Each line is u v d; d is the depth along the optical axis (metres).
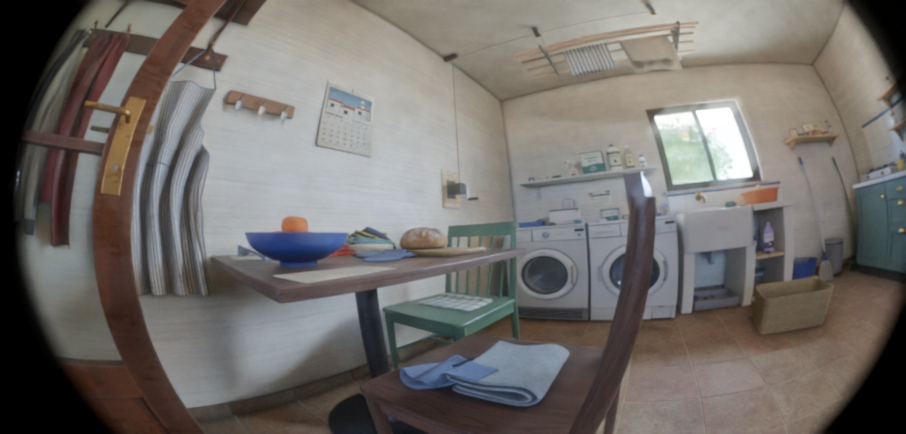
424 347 1.389
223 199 0.710
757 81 1.422
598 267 1.680
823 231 1.009
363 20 1.300
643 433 0.425
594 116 2.386
